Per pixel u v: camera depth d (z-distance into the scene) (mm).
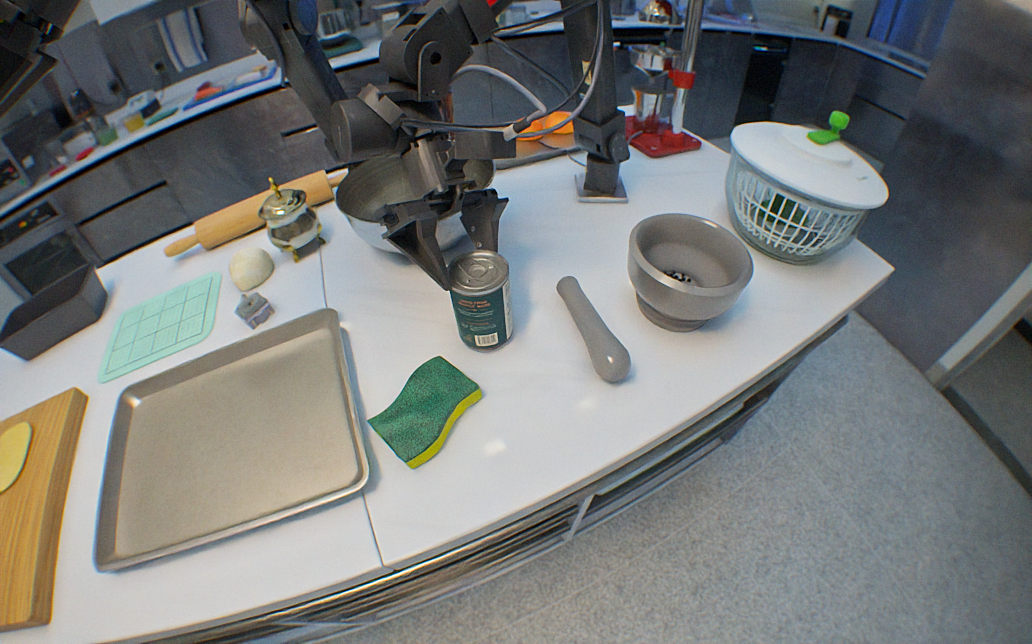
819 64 2692
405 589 574
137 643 254
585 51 456
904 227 1197
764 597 843
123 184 1297
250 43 370
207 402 410
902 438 1091
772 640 757
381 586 334
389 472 357
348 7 1476
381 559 303
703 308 390
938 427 1088
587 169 647
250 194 1667
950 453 1006
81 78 1253
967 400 1137
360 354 457
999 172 772
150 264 628
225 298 541
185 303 535
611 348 399
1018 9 503
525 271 545
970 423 1064
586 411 395
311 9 374
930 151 991
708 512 1038
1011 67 606
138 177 1320
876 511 939
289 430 387
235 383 429
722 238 445
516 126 318
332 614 538
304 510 310
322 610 519
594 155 634
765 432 1195
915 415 1143
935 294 1138
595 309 456
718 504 1051
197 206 1561
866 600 765
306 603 314
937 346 1172
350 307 513
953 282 1051
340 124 330
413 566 346
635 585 919
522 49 1777
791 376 1336
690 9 579
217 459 359
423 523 323
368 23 1728
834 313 465
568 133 870
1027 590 585
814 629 750
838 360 1364
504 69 1819
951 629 618
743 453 1154
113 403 405
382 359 451
